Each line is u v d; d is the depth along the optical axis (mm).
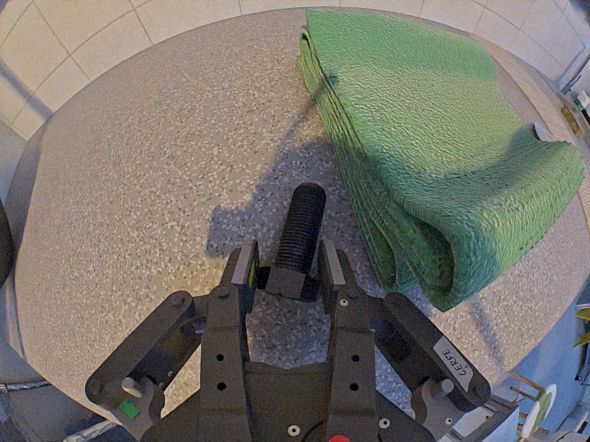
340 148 140
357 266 130
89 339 116
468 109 121
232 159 161
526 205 57
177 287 131
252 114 175
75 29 140
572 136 170
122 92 223
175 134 176
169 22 245
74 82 250
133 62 260
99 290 131
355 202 134
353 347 52
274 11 272
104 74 273
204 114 181
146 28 235
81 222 154
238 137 168
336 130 139
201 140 170
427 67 132
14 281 134
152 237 144
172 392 105
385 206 95
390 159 101
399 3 253
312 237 116
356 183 127
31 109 212
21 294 127
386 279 109
